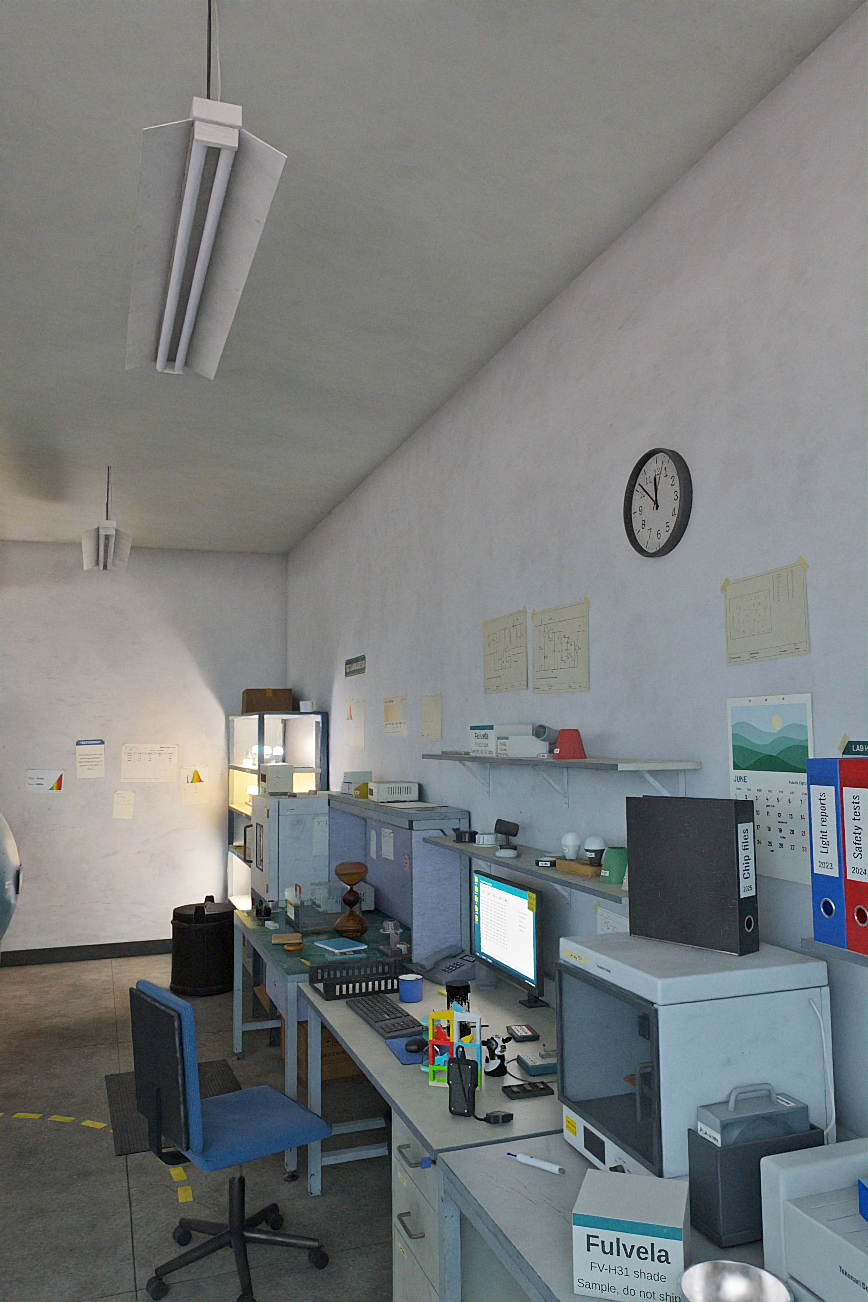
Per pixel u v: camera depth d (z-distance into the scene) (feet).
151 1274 9.885
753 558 7.618
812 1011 6.336
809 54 7.121
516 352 12.061
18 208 9.075
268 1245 10.424
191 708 25.312
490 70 7.256
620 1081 7.257
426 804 14.212
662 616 8.828
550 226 9.497
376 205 9.088
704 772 8.174
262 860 17.966
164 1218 11.033
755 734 7.530
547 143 8.161
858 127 6.645
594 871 8.901
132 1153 12.758
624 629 9.460
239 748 25.640
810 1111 6.264
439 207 9.134
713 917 6.717
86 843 24.166
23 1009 19.628
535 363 11.526
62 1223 10.944
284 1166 12.335
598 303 10.087
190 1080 9.162
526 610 11.618
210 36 6.443
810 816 5.585
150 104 7.605
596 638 9.986
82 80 7.319
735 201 7.927
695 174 8.472
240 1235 9.891
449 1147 7.115
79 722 24.357
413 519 15.881
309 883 17.555
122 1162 12.501
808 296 7.083
